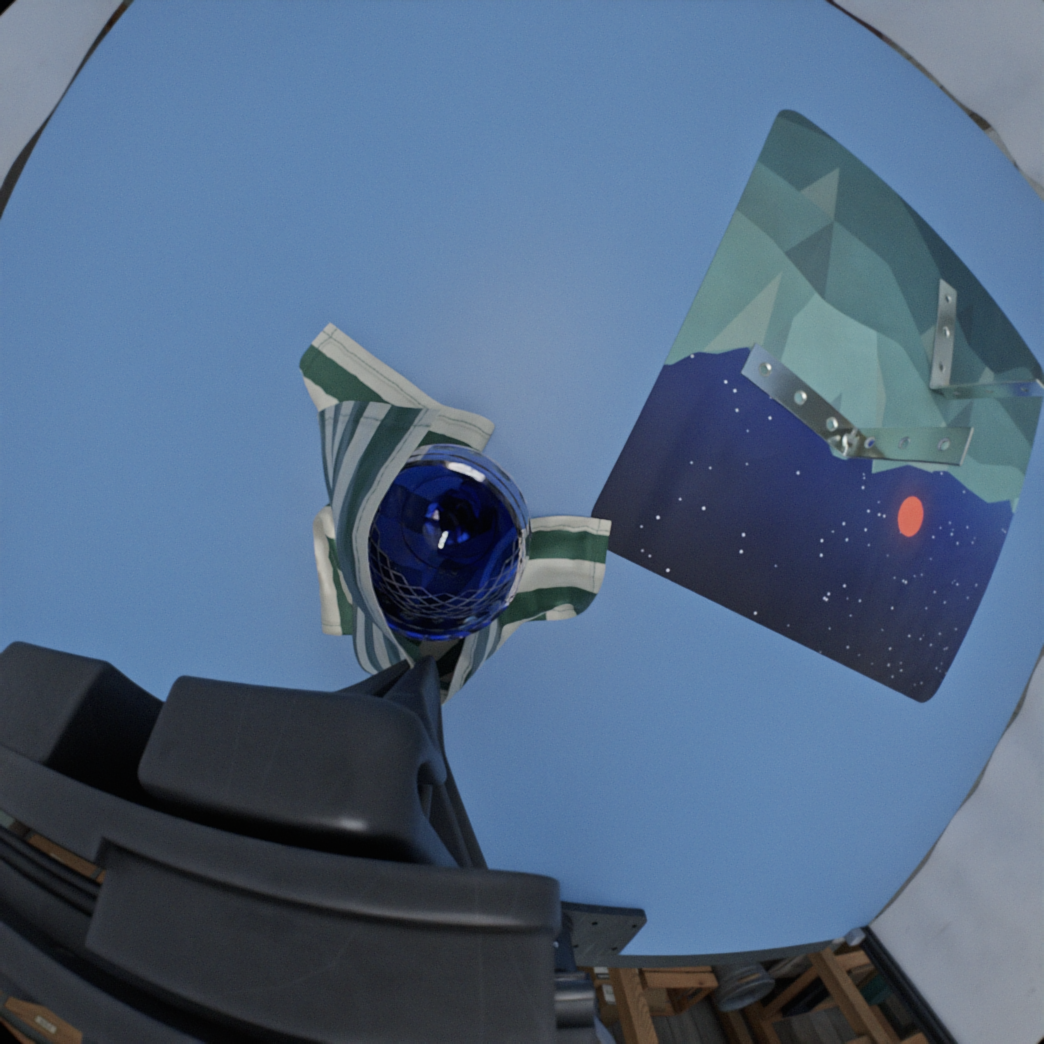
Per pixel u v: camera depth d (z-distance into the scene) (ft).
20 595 0.811
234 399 0.811
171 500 0.826
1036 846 0.823
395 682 0.366
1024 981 0.522
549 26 0.729
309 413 0.830
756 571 0.947
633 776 1.003
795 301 0.868
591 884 1.054
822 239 0.851
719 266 0.846
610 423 0.879
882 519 0.961
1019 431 0.976
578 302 0.841
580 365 0.859
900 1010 3.917
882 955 1.088
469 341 0.836
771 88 0.785
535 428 0.870
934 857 1.222
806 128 0.804
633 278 0.841
